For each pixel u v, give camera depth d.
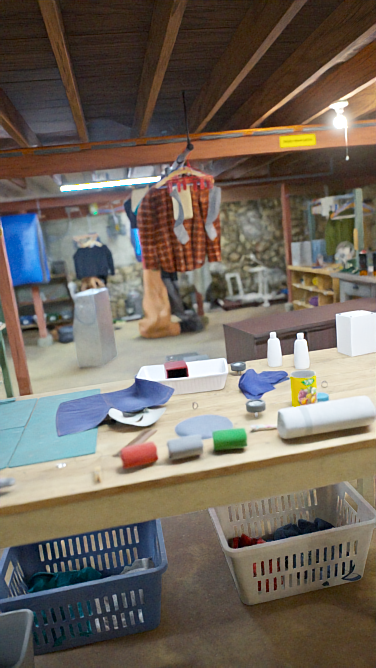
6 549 1.783
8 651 1.416
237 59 2.199
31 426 1.510
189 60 2.482
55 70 2.406
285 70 2.663
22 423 1.546
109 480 1.121
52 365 5.685
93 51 2.223
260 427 1.294
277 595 1.753
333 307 3.321
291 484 1.224
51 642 1.620
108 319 5.641
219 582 1.880
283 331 2.842
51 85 2.621
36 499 1.072
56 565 2.089
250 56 2.020
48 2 1.366
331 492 2.087
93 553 1.953
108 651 1.615
